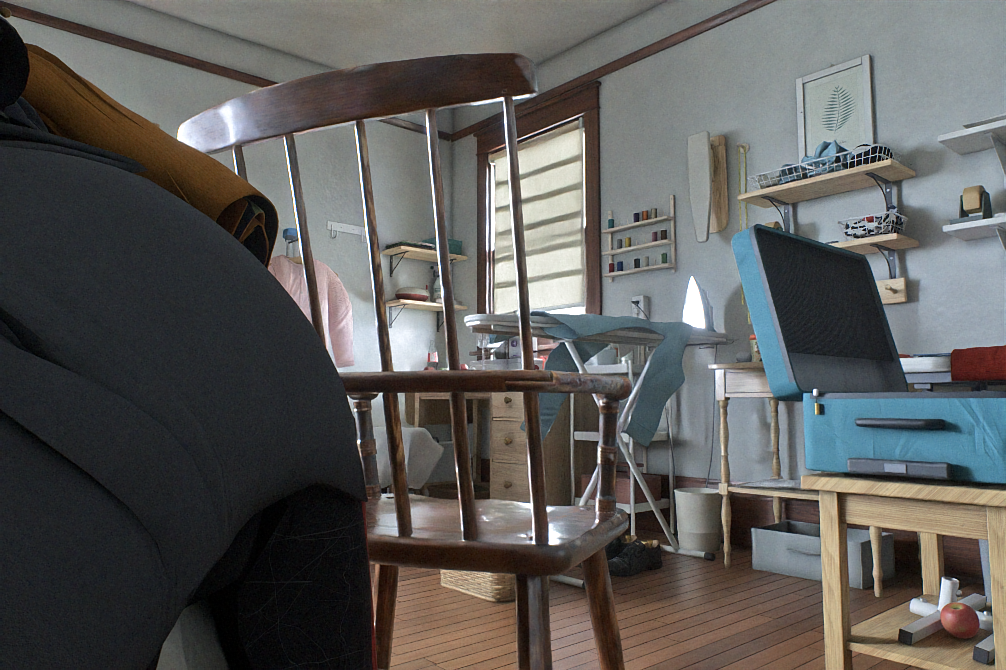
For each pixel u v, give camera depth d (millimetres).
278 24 3895
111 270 319
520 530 1091
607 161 3909
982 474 1324
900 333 2757
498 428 3650
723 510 2760
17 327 277
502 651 1832
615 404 1240
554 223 4205
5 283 283
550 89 4234
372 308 4475
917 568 2649
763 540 2706
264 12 3775
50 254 305
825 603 1542
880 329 2032
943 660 1403
